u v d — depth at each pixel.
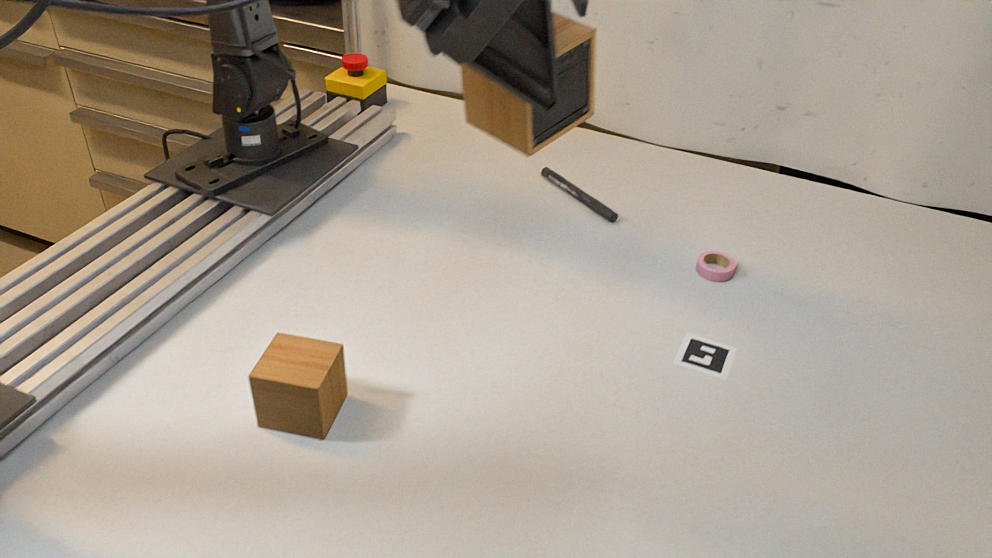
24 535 0.651
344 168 1.105
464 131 1.237
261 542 0.655
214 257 0.903
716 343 0.870
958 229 1.071
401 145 1.194
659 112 1.200
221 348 0.834
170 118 1.758
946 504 0.712
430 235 1.011
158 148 1.825
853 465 0.743
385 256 0.972
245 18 0.895
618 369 0.832
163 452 0.723
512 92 0.481
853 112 1.105
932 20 0.997
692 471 0.730
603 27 1.181
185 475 0.704
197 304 0.888
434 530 0.670
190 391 0.784
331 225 1.020
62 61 1.746
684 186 1.132
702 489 0.714
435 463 0.726
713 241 1.025
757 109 1.154
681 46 1.134
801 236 1.043
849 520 0.694
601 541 0.668
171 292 0.854
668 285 0.949
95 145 1.906
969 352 0.875
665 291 0.939
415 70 1.343
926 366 0.854
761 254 1.007
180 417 0.757
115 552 0.642
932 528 0.691
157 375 0.799
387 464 0.723
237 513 0.676
